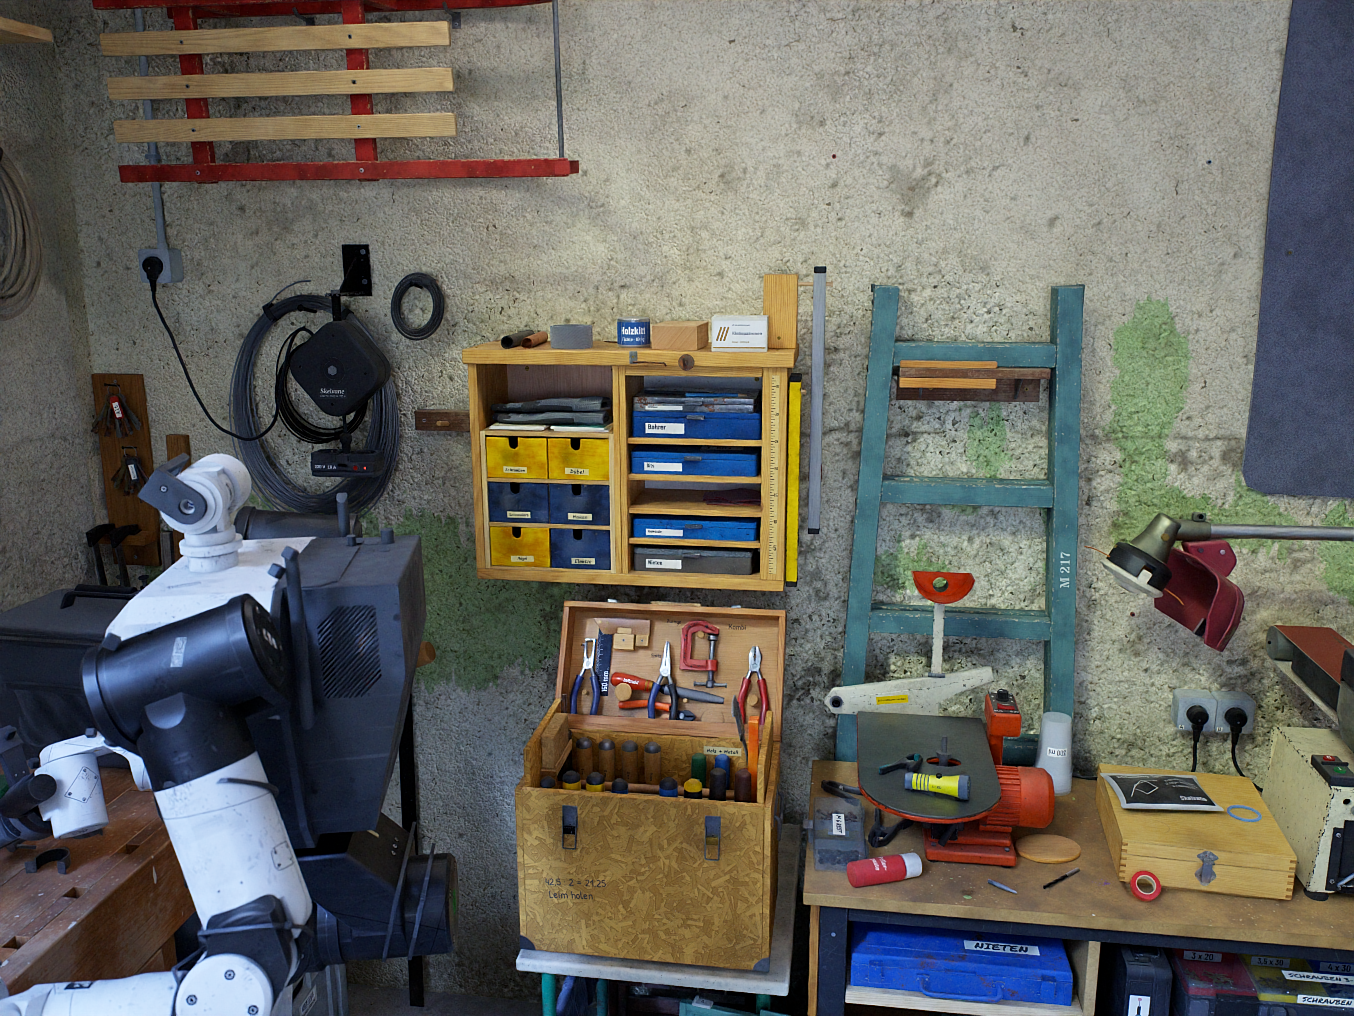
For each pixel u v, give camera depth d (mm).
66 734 1893
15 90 2174
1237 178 1999
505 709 2454
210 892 959
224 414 2400
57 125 2291
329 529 1402
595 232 2192
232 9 2121
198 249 2325
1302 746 1857
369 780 1172
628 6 2091
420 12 2151
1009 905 1748
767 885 1824
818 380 2045
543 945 1914
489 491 2133
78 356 2375
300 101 2225
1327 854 1737
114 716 954
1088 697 2248
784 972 1870
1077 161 2032
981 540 2214
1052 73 2008
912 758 1910
